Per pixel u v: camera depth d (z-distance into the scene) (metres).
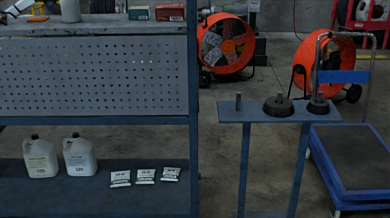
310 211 2.332
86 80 1.639
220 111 1.848
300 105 1.902
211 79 4.216
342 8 5.102
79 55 1.581
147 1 5.635
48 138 3.115
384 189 2.064
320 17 5.773
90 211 2.038
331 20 5.579
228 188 2.543
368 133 2.601
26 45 1.555
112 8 4.123
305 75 3.262
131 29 1.564
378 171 2.209
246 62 4.111
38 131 3.217
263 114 1.819
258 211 2.329
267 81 4.161
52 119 1.725
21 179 2.281
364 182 2.119
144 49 1.572
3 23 1.609
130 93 1.672
